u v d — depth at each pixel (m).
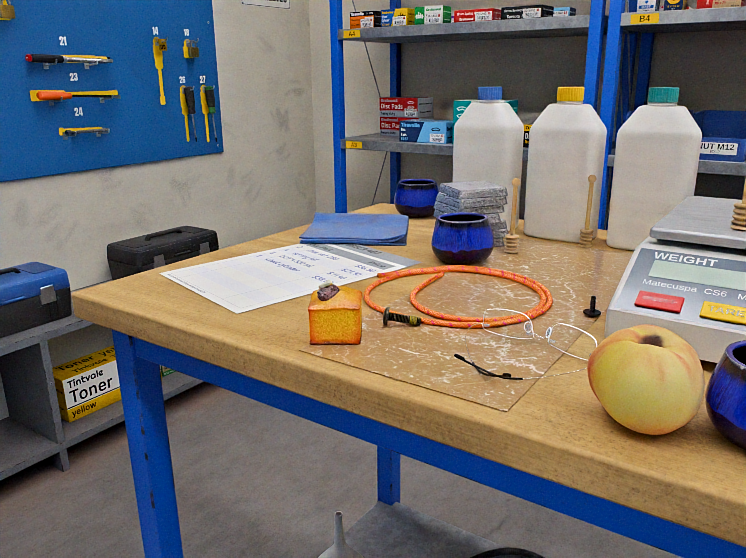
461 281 0.828
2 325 1.803
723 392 0.449
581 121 0.964
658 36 2.173
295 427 2.217
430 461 0.583
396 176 2.873
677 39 2.143
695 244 0.670
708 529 0.416
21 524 1.743
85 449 2.096
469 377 0.565
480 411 0.511
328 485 1.901
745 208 0.638
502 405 0.517
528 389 0.543
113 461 2.029
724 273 0.605
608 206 2.275
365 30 2.311
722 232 0.640
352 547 1.338
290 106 2.964
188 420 2.269
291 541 1.672
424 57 2.689
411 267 0.895
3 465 1.837
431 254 0.958
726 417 0.444
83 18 2.075
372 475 1.946
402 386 0.553
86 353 2.305
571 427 0.486
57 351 2.211
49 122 2.041
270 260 0.930
